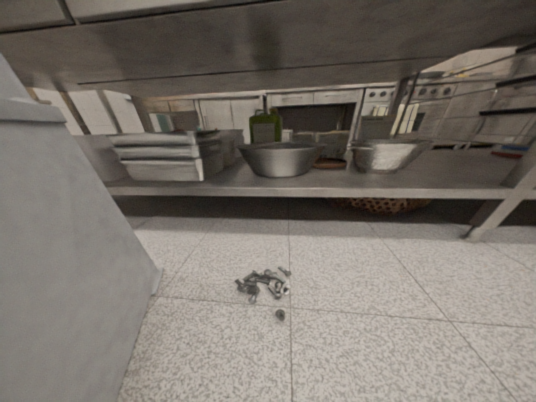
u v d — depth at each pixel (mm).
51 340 193
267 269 456
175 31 402
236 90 1044
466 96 1762
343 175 648
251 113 2147
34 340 178
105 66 597
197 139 558
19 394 158
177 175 626
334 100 1907
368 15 368
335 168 757
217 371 293
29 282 184
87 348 232
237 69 675
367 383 274
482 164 735
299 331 346
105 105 2822
